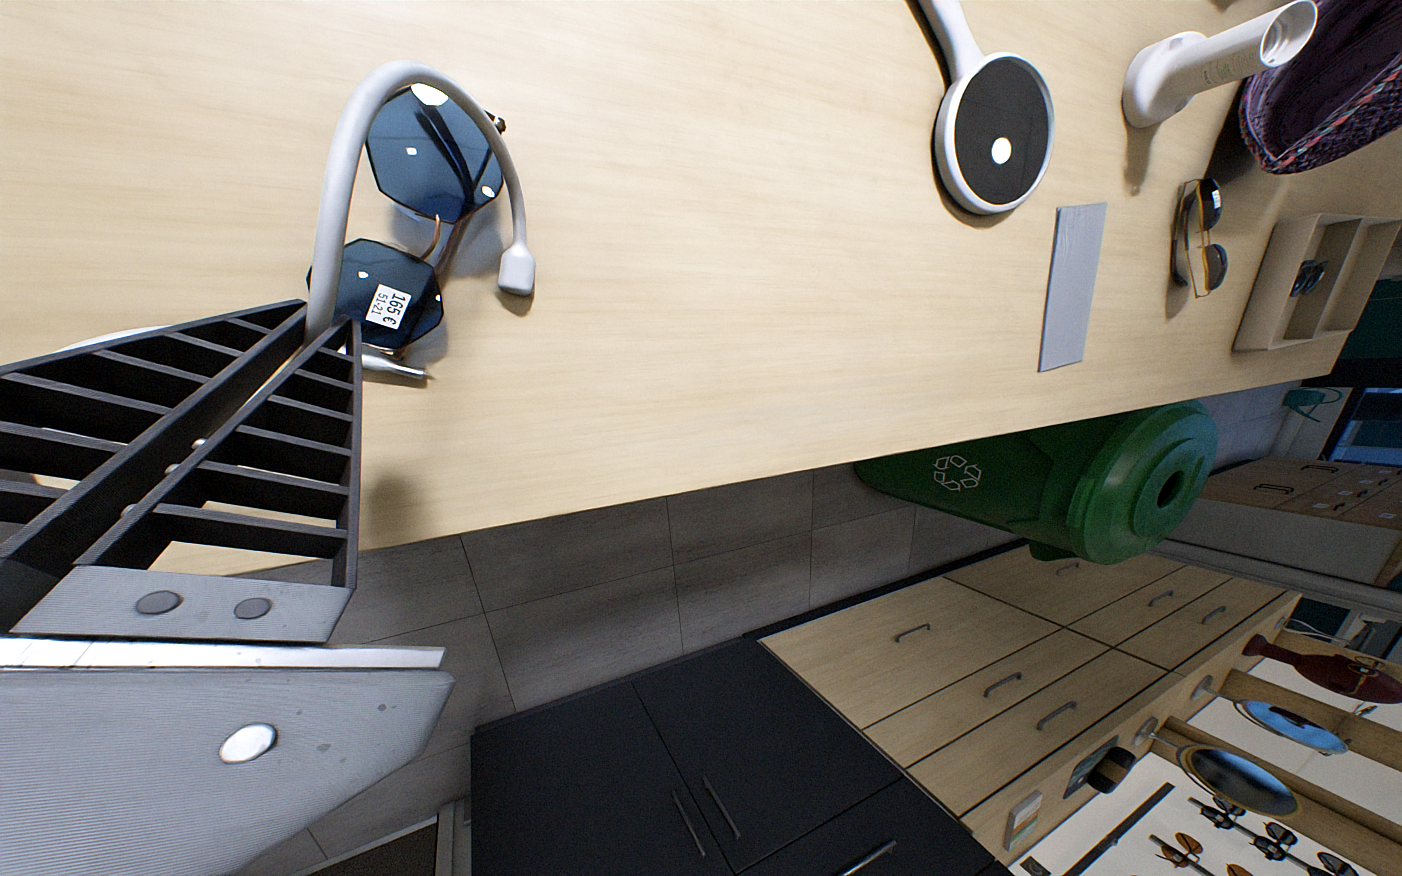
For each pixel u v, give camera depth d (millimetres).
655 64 198
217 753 58
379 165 151
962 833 890
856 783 1007
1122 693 1220
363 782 66
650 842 907
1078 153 331
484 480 224
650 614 1444
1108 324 421
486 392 211
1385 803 1172
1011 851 1059
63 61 133
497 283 199
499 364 210
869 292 289
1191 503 1144
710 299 244
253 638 70
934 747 1088
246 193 158
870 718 1186
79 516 70
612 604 1368
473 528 229
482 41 172
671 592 1452
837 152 249
